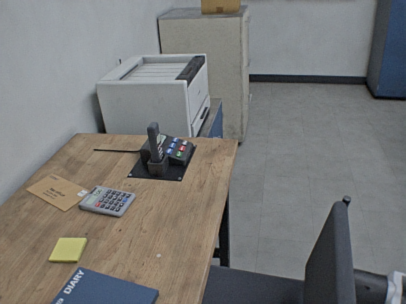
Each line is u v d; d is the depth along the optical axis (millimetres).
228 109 2540
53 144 1292
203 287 734
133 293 689
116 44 1750
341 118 2994
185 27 2274
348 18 3345
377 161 2365
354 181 2188
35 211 977
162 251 810
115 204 954
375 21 3266
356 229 1817
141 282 734
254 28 3635
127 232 875
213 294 1007
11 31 1023
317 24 3455
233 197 2153
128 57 1907
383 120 2906
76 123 1440
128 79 1568
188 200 971
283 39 3626
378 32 3166
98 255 812
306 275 892
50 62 1234
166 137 1205
